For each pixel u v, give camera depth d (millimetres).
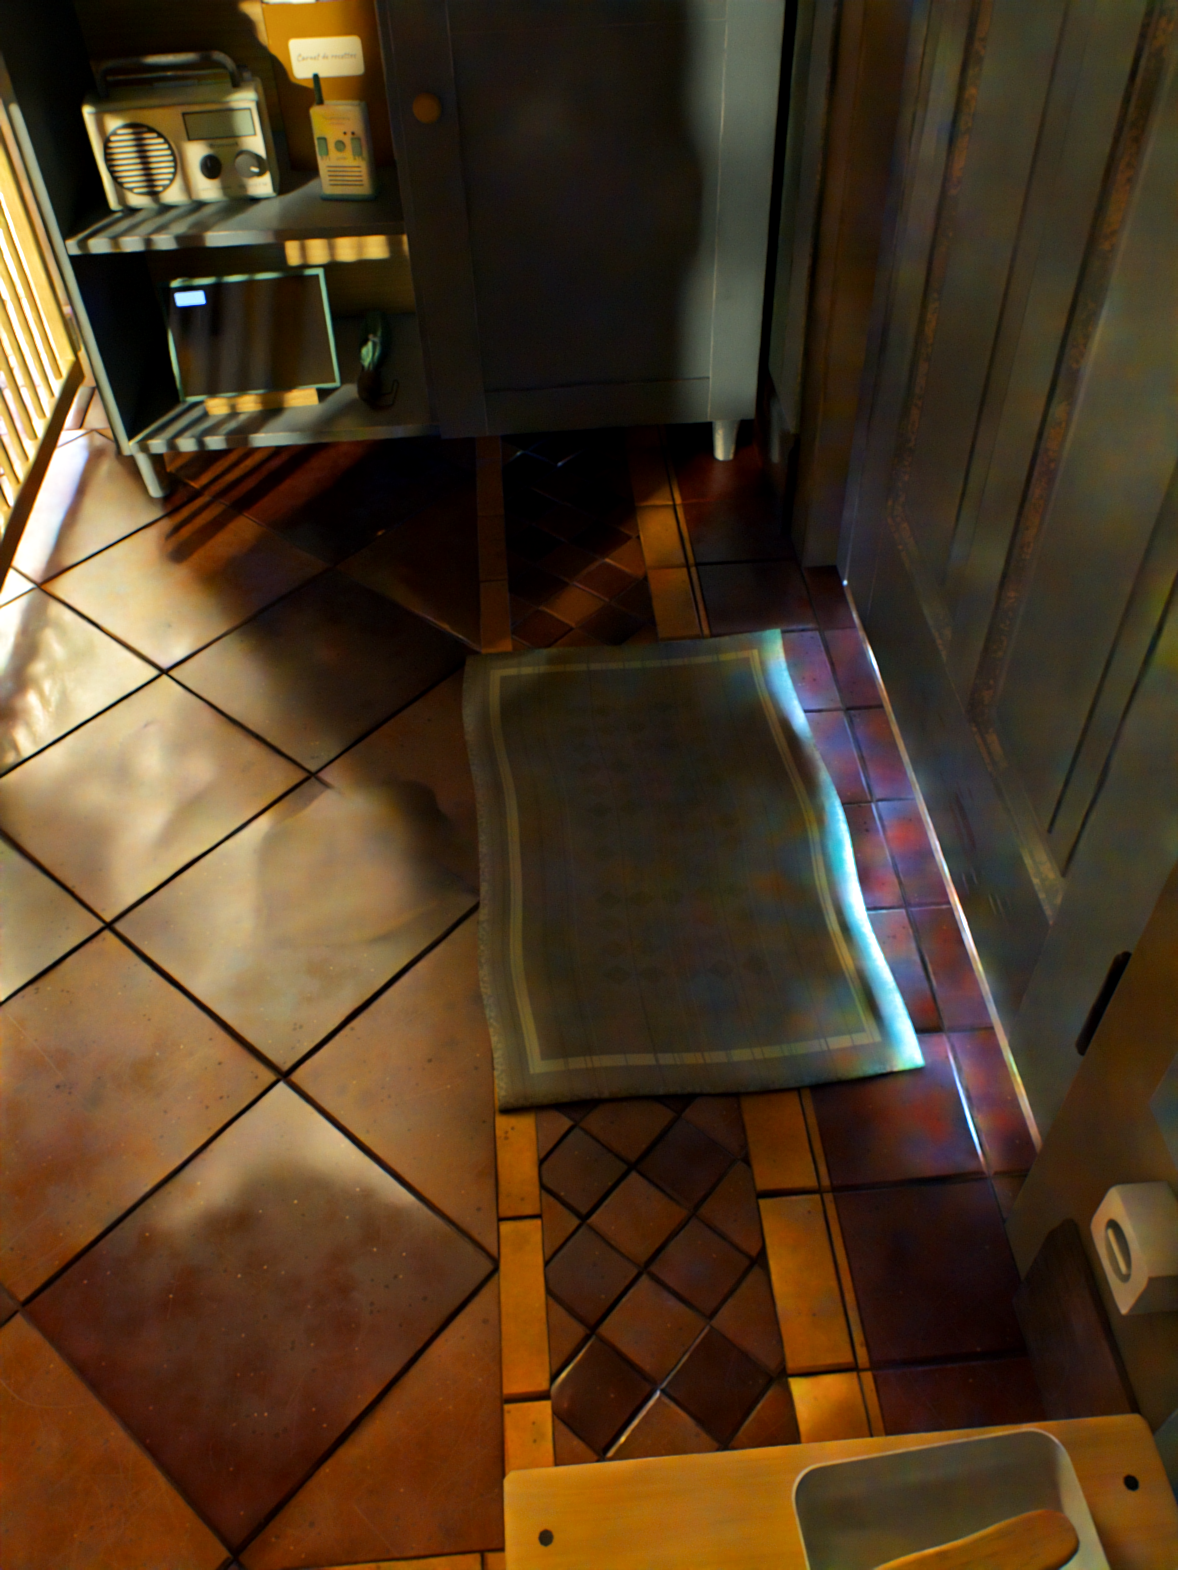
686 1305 1132
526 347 1848
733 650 1715
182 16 1841
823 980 1350
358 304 2167
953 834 1406
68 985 1378
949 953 1377
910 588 1498
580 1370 1092
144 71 1888
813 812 1511
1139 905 970
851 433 1695
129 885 1471
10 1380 1098
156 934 1421
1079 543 1034
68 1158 1239
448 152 1640
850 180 1457
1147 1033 857
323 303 1932
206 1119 1264
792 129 1650
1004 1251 1153
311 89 1772
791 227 1698
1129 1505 783
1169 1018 824
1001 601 1227
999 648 1259
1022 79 1078
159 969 1392
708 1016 1323
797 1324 1113
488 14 1531
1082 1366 971
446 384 1872
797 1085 1266
